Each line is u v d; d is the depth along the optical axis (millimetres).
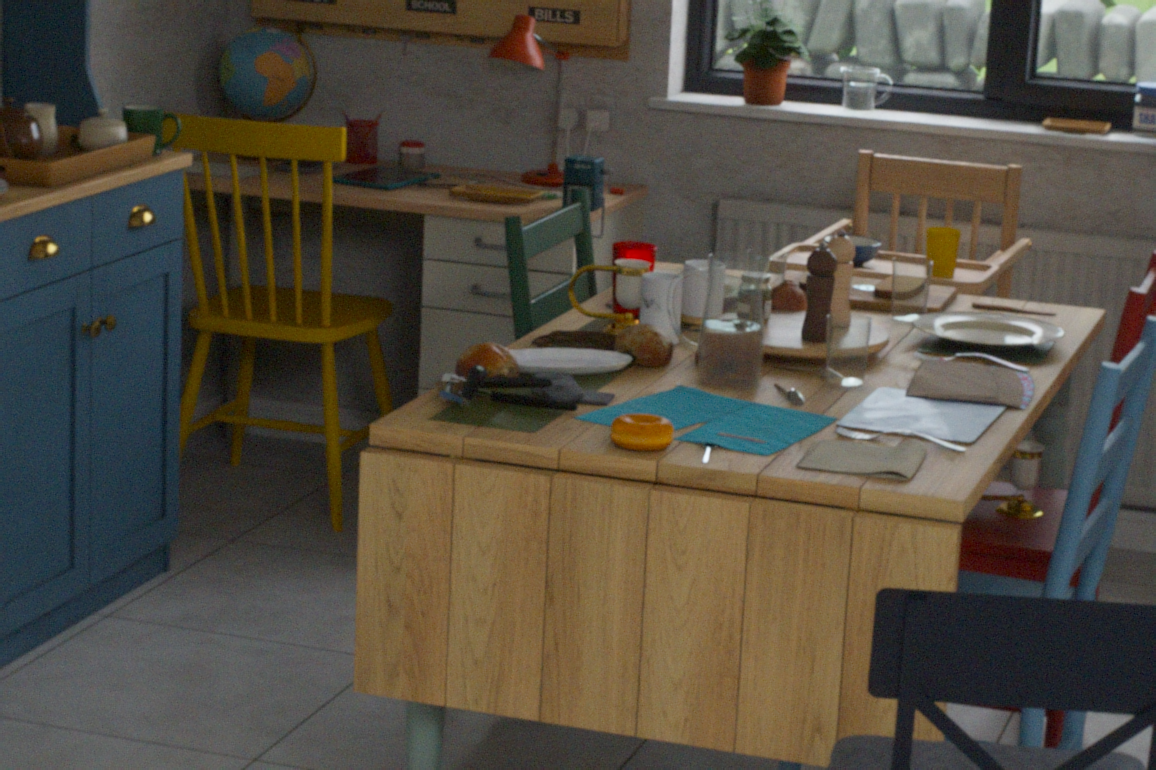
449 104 6717
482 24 6566
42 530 5304
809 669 3962
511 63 6402
